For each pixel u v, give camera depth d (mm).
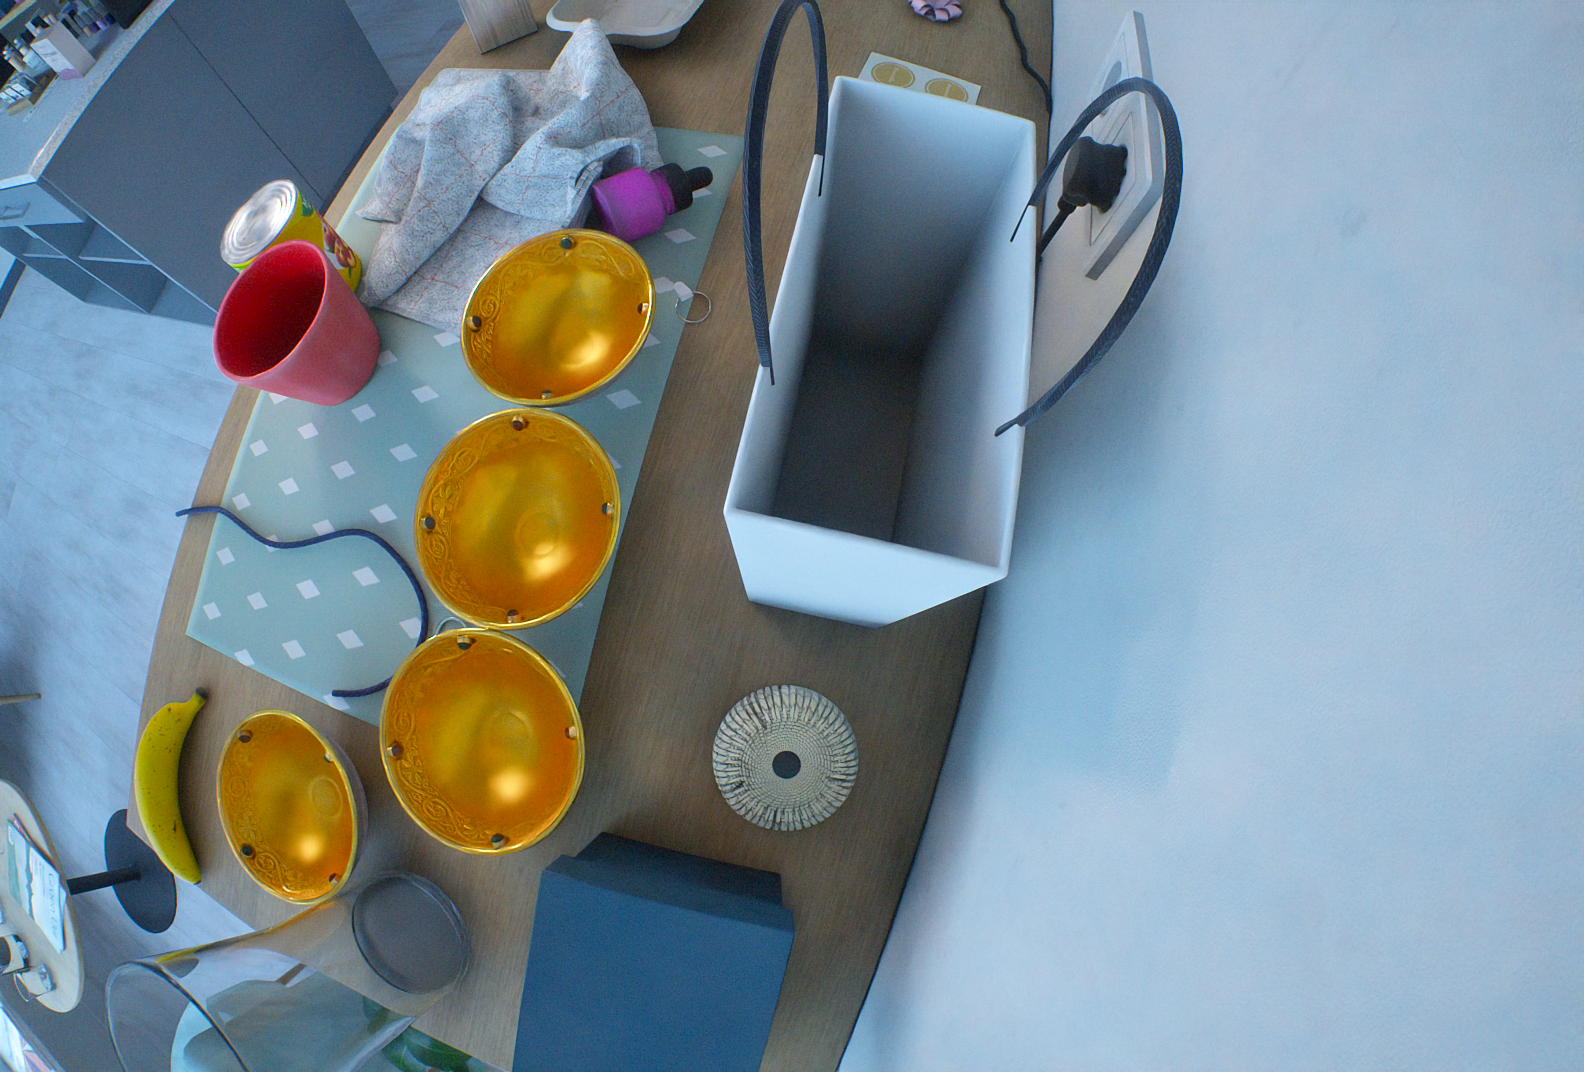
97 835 1141
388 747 314
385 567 395
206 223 1076
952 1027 216
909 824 361
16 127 612
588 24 431
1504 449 64
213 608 389
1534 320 55
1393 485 94
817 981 340
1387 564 92
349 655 383
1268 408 146
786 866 357
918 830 360
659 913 260
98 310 1517
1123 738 185
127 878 1063
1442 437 80
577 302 411
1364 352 106
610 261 389
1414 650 80
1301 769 103
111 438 1400
